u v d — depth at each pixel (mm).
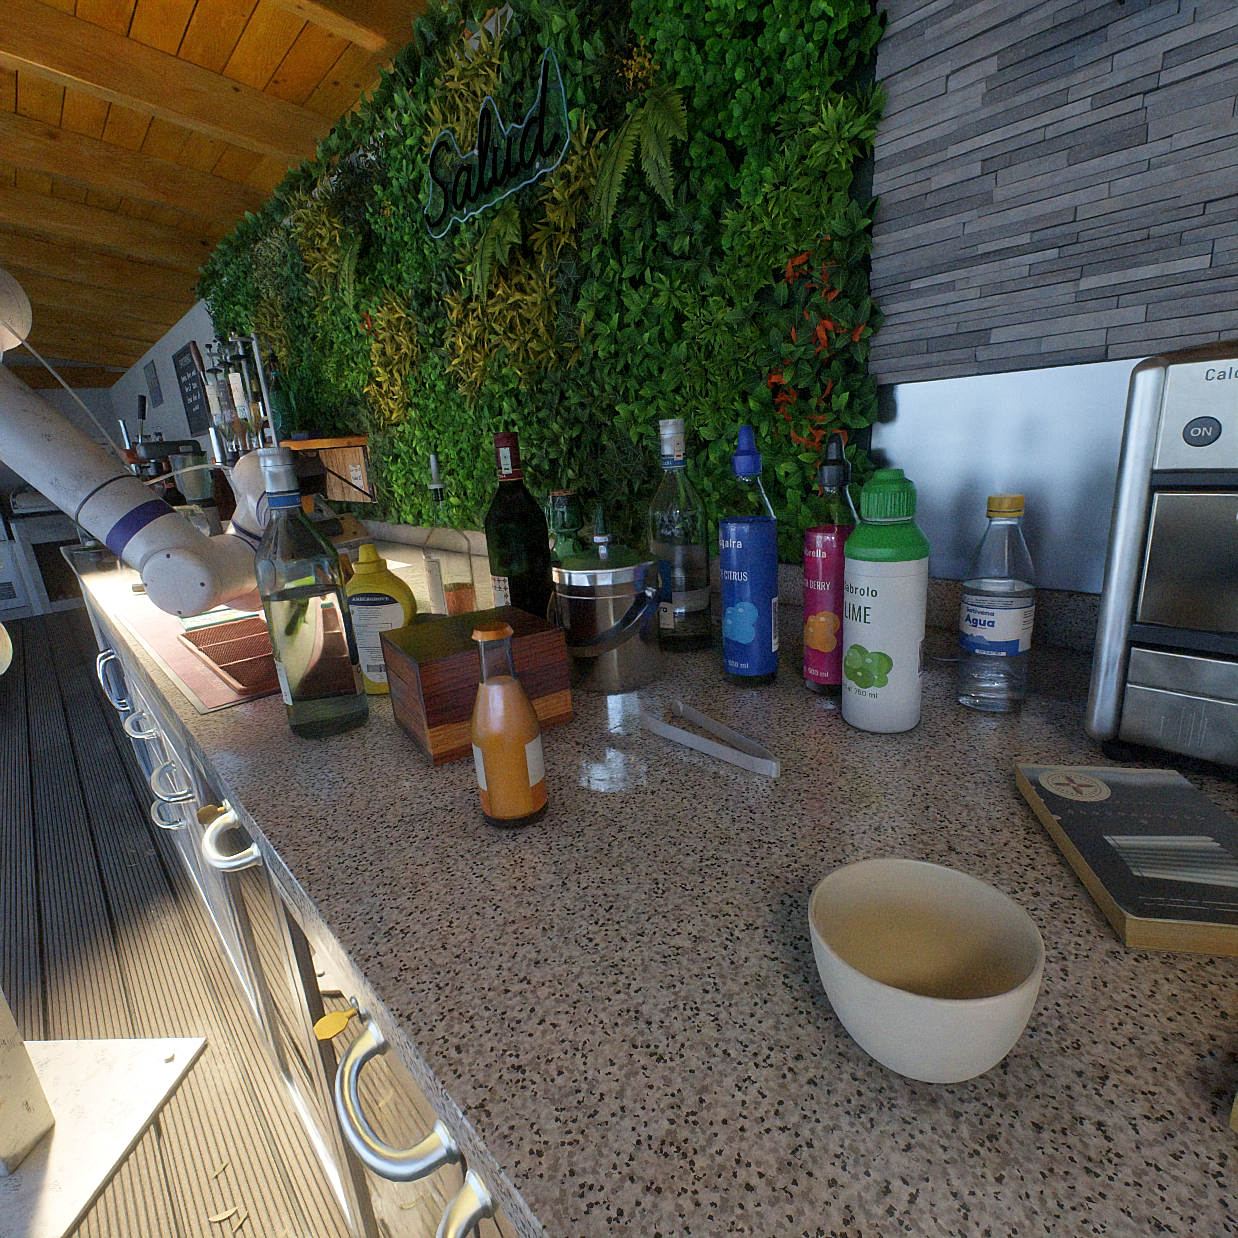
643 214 1130
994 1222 254
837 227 881
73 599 6418
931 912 356
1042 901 415
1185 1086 298
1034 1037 326
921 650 631
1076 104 697
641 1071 325
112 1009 1584
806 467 997
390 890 473
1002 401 830
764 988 367
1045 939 385
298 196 2149
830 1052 327
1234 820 478
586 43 1127
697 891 448
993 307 809
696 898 441
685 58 1000
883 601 609
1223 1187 259
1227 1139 276
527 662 687
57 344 5562
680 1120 300
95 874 2128
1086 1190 262
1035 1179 267
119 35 1953
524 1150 293
